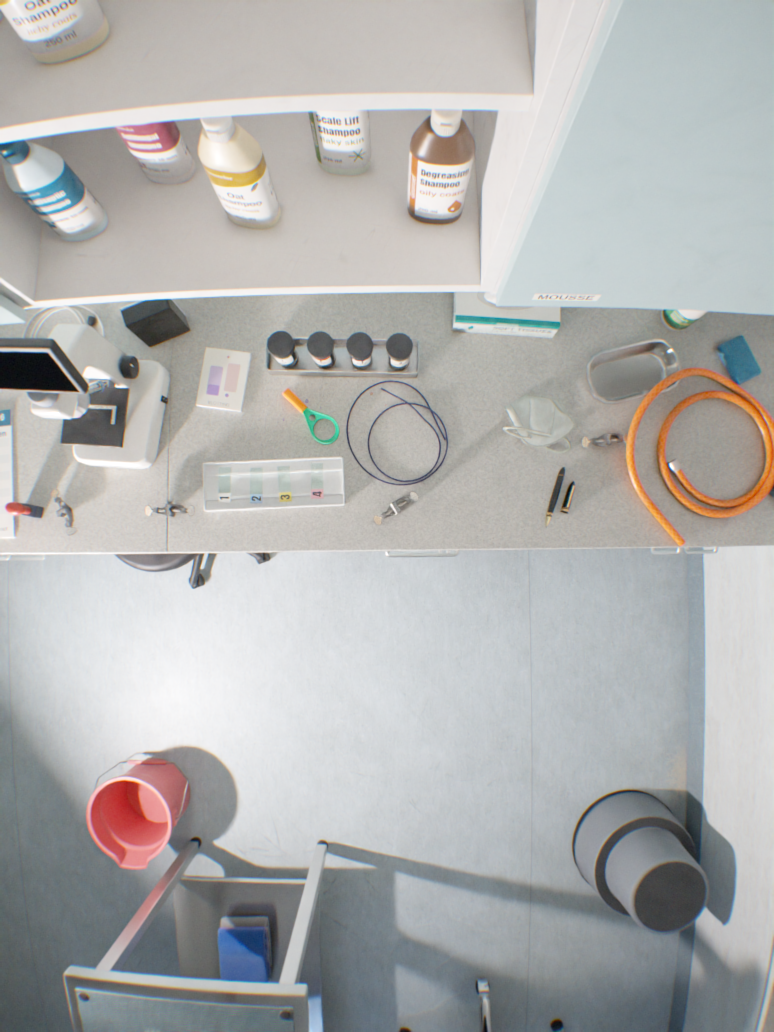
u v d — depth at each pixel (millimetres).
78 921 2027
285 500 1194
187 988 1199
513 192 492
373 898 2033
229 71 399
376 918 2029
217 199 682
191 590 2091
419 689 2072
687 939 1949
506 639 2080
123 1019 1189
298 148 686
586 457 1207
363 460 1208
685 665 2074
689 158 406
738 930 1642
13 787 2054
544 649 2078
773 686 1572
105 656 2080
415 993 2013
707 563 1956
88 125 410
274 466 1204
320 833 2046
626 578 2090
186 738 2064
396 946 2023
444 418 1212
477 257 678
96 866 2039
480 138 643
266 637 2082
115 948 1375
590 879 1880
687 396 1213
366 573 2093
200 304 1225
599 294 654
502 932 2025
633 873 1688
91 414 1084
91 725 2067
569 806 2049
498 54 399
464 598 2088
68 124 406
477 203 681
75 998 1195
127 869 2039
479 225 675
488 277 656
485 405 1213
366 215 681
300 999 1197
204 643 2082
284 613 2087
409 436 1210
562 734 2062
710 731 1913
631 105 355
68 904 2030
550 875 2036
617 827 1853
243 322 1223
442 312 1223
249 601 2089
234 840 2045
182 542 1200
